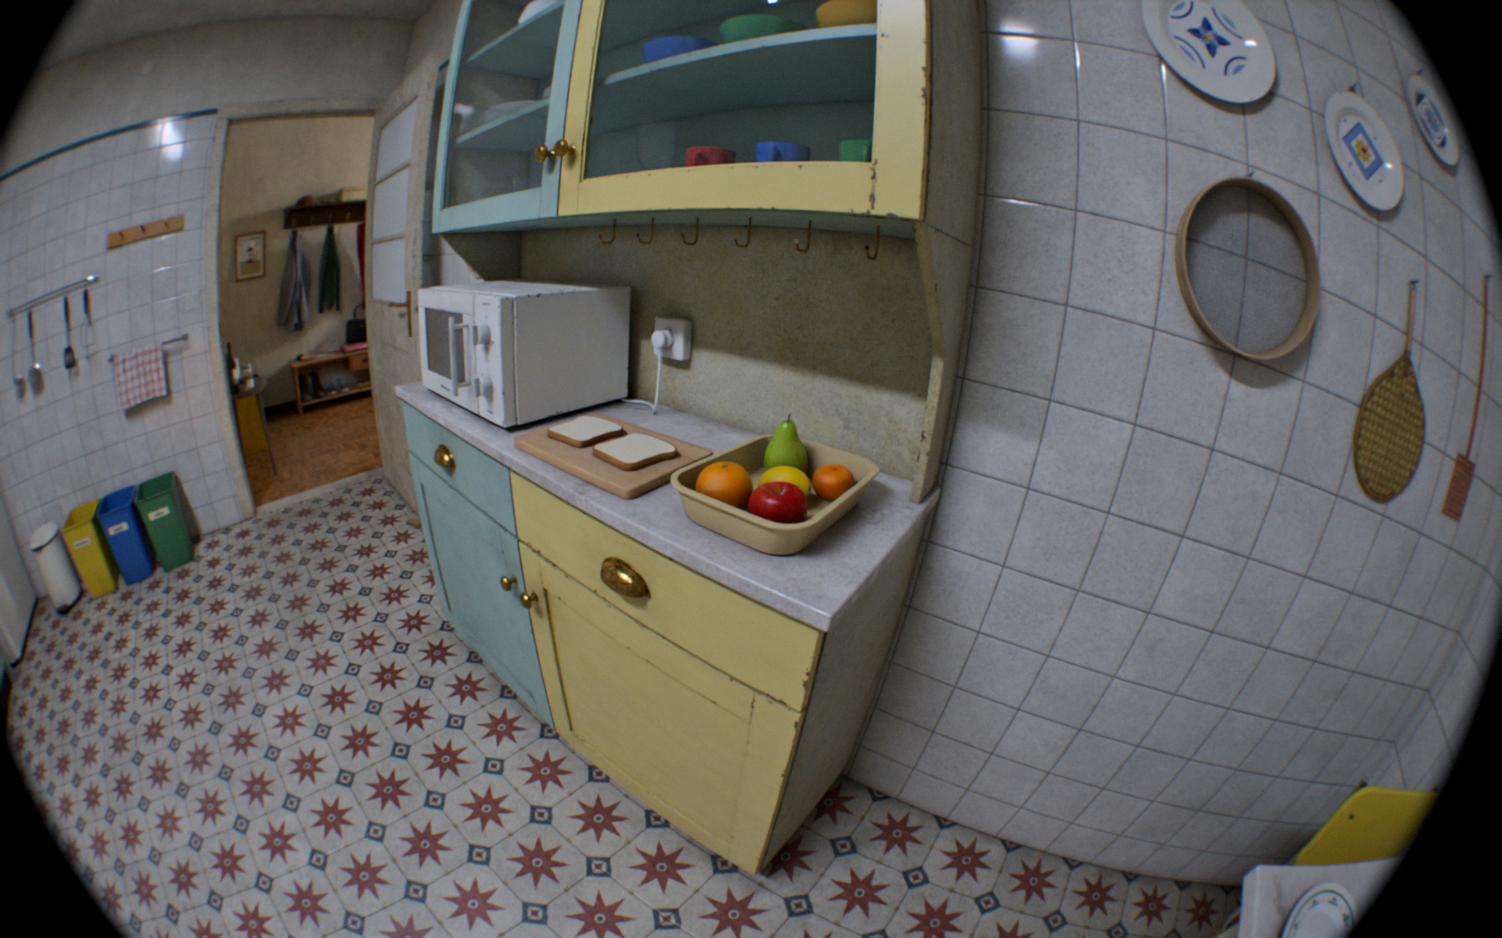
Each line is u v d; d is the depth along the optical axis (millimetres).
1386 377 281
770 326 960
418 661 1342
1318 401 400
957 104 528
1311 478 423
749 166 585
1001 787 874
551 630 954
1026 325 705
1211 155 435
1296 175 337
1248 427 499
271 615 1300
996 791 883
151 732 568
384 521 2077
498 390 906
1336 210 297
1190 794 577
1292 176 343
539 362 952
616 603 771
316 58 1416
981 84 629
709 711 719
